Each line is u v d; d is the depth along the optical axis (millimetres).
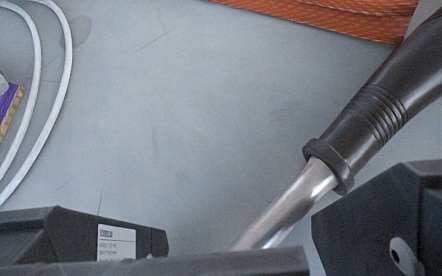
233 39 186
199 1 204
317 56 167
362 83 155
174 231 157
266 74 172
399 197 52
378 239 62
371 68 156
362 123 119
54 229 63
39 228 61
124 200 171
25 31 247
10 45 247
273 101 165
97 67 210
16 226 62
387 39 156
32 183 193
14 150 201
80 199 179
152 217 163
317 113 156
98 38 219
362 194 69
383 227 60
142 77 196
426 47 120
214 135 168
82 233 74
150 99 189
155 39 203
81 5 237
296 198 123
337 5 165
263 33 181
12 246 56
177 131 176
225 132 167
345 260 87
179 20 203
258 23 185
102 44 216
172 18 205
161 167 171
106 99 198
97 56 213
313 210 142
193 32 196
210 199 157
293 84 165
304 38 173
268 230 123
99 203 175
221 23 192
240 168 158
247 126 165
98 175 181
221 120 170
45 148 199
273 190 150
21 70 232
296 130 157
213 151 165
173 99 184
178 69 190
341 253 90
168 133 177
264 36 180
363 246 71
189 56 191
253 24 185
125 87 197
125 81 199
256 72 174
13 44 246
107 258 85
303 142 154
